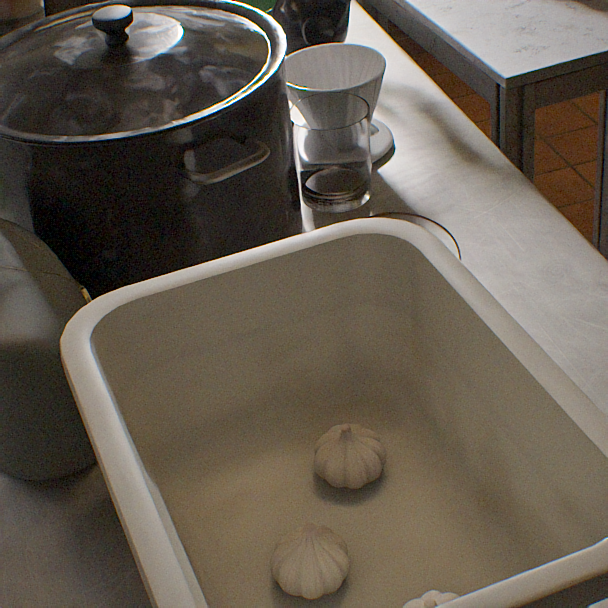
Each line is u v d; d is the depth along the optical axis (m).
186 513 0.920
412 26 1.640
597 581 0.654
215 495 0.937
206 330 0.938
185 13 1.175
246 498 0.931
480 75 1.482
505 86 1.422
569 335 1.056
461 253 1.173
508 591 0.649
